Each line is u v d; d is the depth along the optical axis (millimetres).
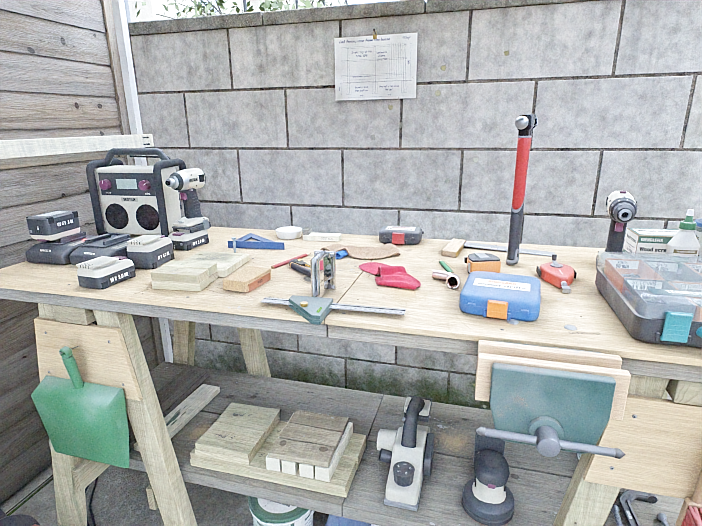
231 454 1225
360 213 1821
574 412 706
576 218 1606
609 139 1509
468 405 1932
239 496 1580
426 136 1667
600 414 695
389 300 980
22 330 1575
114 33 1851
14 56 1486
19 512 1527
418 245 1408
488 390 755
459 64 1569
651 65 1420
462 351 850
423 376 1952
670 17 1373
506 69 1534
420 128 1665
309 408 1525
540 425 717
